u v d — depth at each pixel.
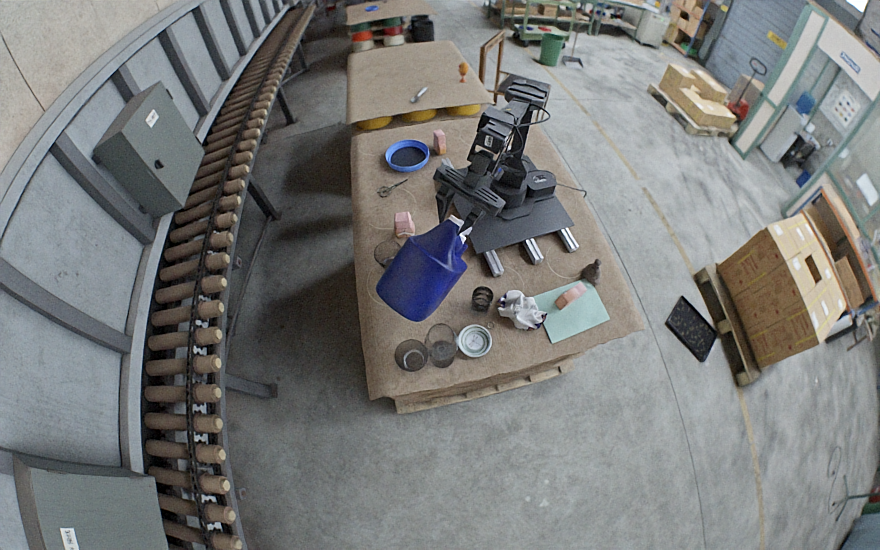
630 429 1.476
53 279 0.399
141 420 0.645
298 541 1.160
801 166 2.952
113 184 0.693
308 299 1.924
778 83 1.805
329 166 2.531
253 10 1.752
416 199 1.138
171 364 0.751
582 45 4.066
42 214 0.358
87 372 0.473
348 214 2.261
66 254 0.463
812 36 0.992
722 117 2.732
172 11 0.801
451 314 0.920
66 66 0.320
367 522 1.263
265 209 2.112
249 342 1.767
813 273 1.195
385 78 1.894
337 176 2.465
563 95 3.122
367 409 1.593
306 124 2.882
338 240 2.147
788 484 0.967
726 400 1.470
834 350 1.438
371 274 0.988
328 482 1.370
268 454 1.422
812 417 1.191
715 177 2.557
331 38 4.231
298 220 2.246
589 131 2.783
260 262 2.066
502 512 1.295
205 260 0.944
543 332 0.887
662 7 3.623
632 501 1.245
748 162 2.784
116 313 0.669
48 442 0.225
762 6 2.243
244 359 1.708
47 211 0.378
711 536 0.977
